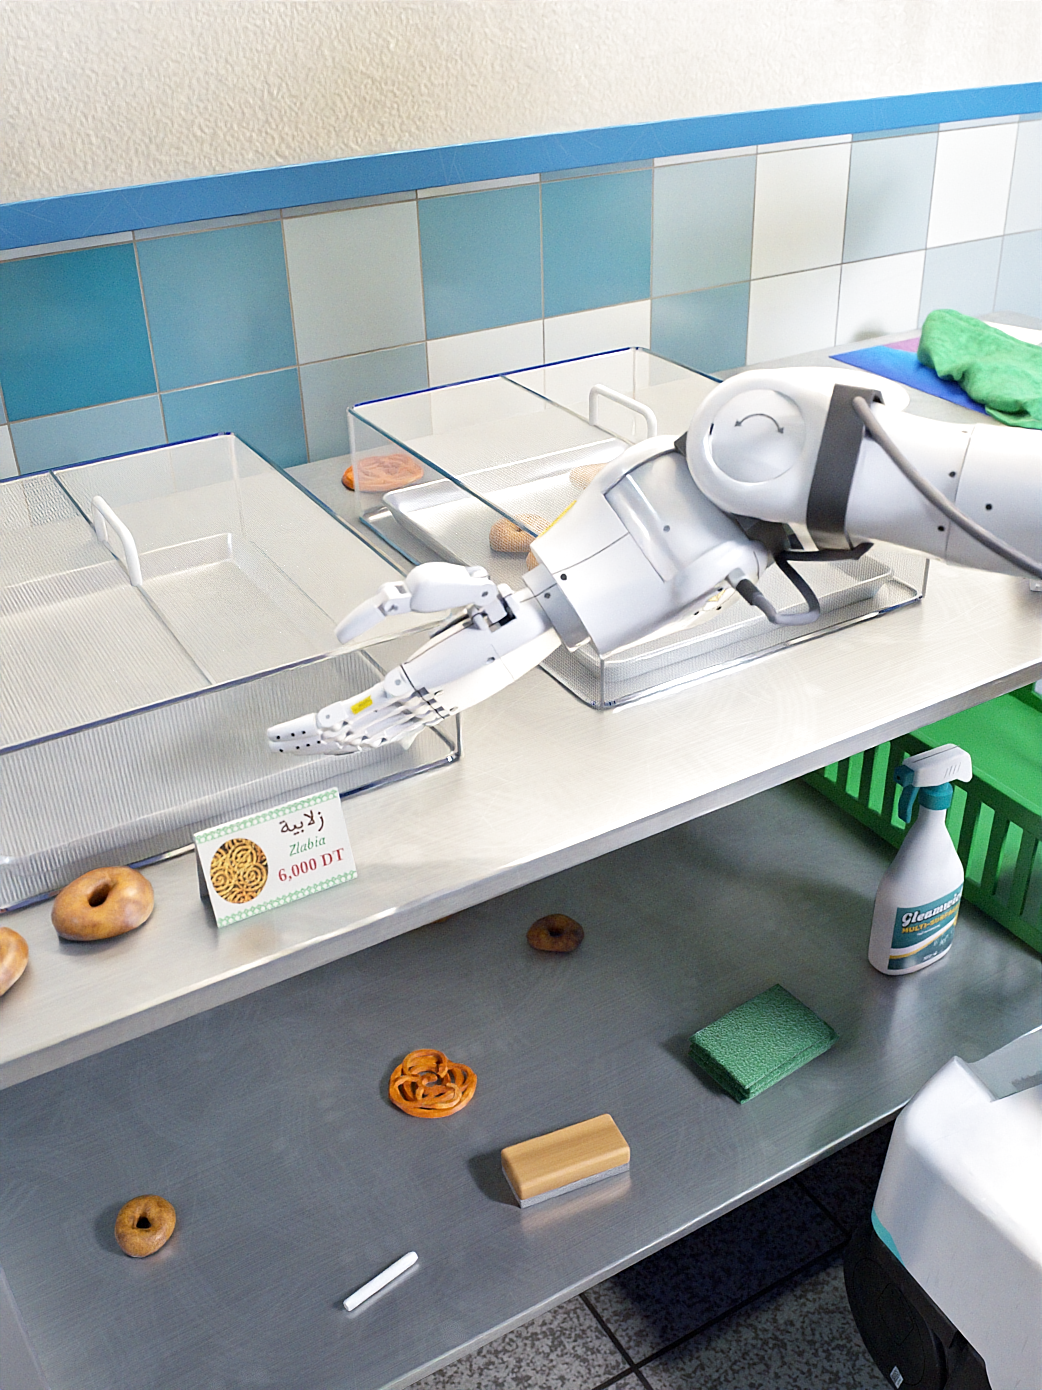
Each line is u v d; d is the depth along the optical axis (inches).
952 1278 45.35
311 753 31.84
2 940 29.69
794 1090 52.12
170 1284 45.37
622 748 37.15
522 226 57.57
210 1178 49.22
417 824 34.40
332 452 57.71
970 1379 45.50
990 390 59.51
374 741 32.30
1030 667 40.51
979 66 66.81
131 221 49.13
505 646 30.07
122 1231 46.38
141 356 51.67
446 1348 43.12
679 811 35.04
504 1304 44.46
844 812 67.63
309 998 57.27
